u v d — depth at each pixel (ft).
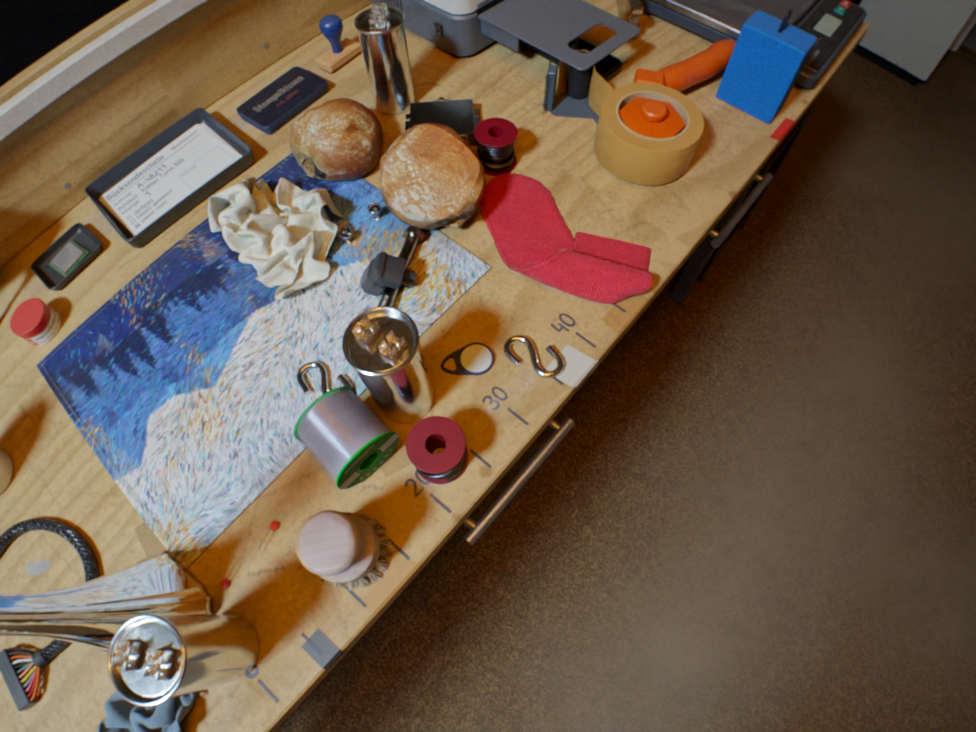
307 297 1.646
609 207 1.801
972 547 3.828
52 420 1.483
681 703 3.459
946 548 3.839
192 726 1.141
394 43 1.740
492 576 3.863
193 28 1.798
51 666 1.182
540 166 1.884
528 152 1.915
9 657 1.151
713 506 4.059
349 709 3.465
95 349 1.576
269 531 1.352
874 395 4.434
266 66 2.159
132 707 1.140
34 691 1.122
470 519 1.630
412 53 2.182
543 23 1.968
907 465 4.153
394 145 1.616
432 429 1.323
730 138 1.952
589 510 4.064
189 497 1.379
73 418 1.475
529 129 1.967
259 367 1.544
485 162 1.829
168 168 1.891
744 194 3.485
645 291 1.591
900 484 4.086
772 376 4.525
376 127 1.807
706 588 3.796
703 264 4.253
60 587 1.273
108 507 1.373
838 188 5.475
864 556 3.849
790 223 5.253
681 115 1.790
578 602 3.777
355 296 1.645
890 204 5.391
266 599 1.279
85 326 1.613
